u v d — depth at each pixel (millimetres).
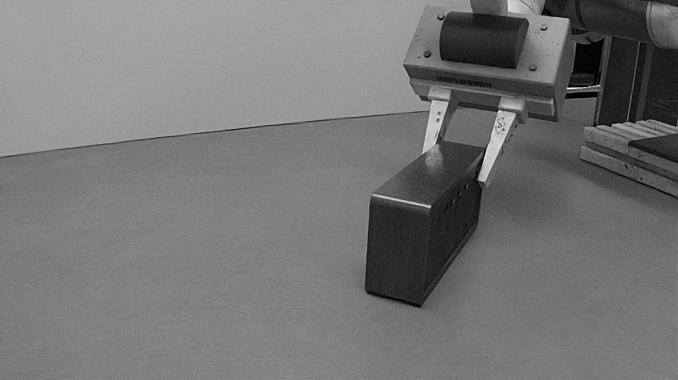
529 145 752
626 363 325
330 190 568
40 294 363
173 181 570
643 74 2033
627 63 1539
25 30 585
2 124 604
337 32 781
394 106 867
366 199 551
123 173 584
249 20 715
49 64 611
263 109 765
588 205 563
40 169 584
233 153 661
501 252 460
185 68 695
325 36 775
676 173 591
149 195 533
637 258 457
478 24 467
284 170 615
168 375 301
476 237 484
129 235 454
